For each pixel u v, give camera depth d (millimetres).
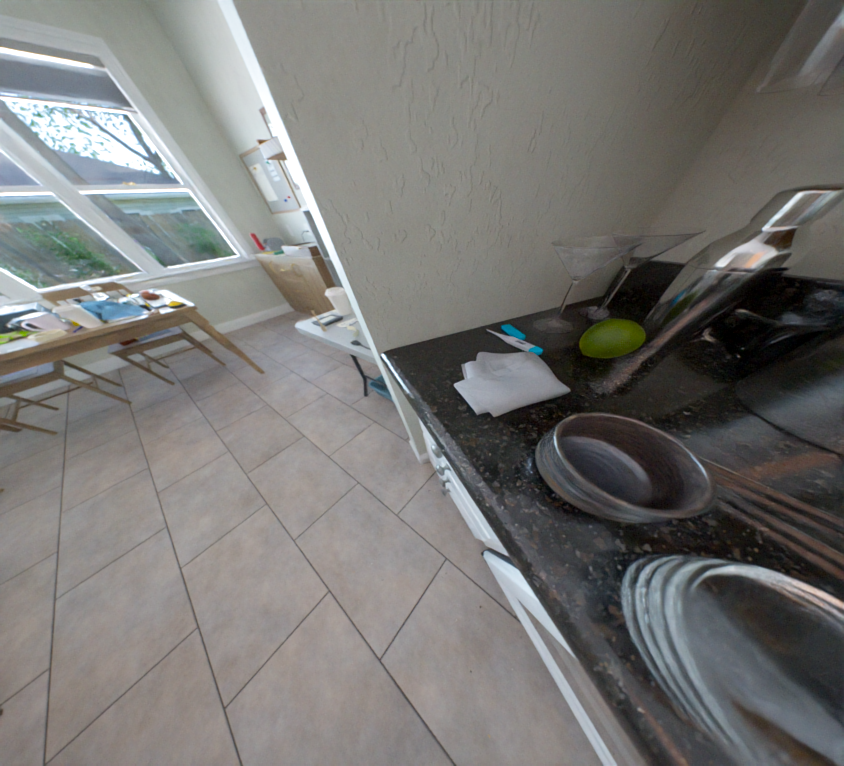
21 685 625
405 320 374
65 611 742
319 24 152
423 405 287
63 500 1063
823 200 194
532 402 259
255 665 619
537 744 498
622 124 267
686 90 265
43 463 1253
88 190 1586
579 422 188
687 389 271
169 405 1578
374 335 375
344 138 195
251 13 141
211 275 2241
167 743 535
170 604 735
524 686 558
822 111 253
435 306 375
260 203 2234
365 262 280
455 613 666
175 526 928
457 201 266
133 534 916
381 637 641
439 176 241
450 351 385
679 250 399
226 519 933
